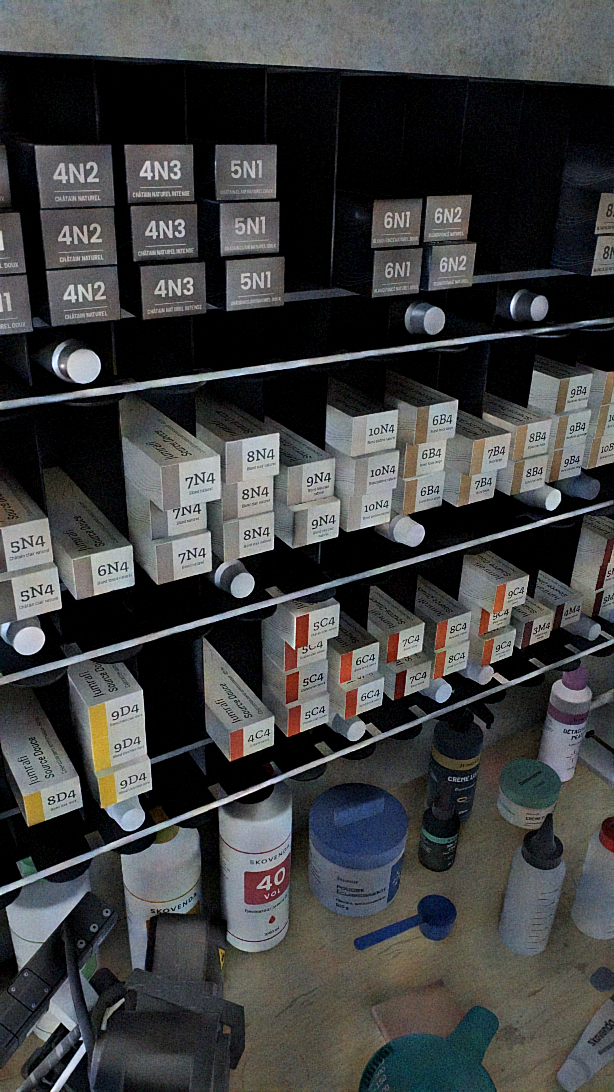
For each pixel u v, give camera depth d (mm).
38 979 603
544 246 737
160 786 761
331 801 1020
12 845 696
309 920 995
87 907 648
